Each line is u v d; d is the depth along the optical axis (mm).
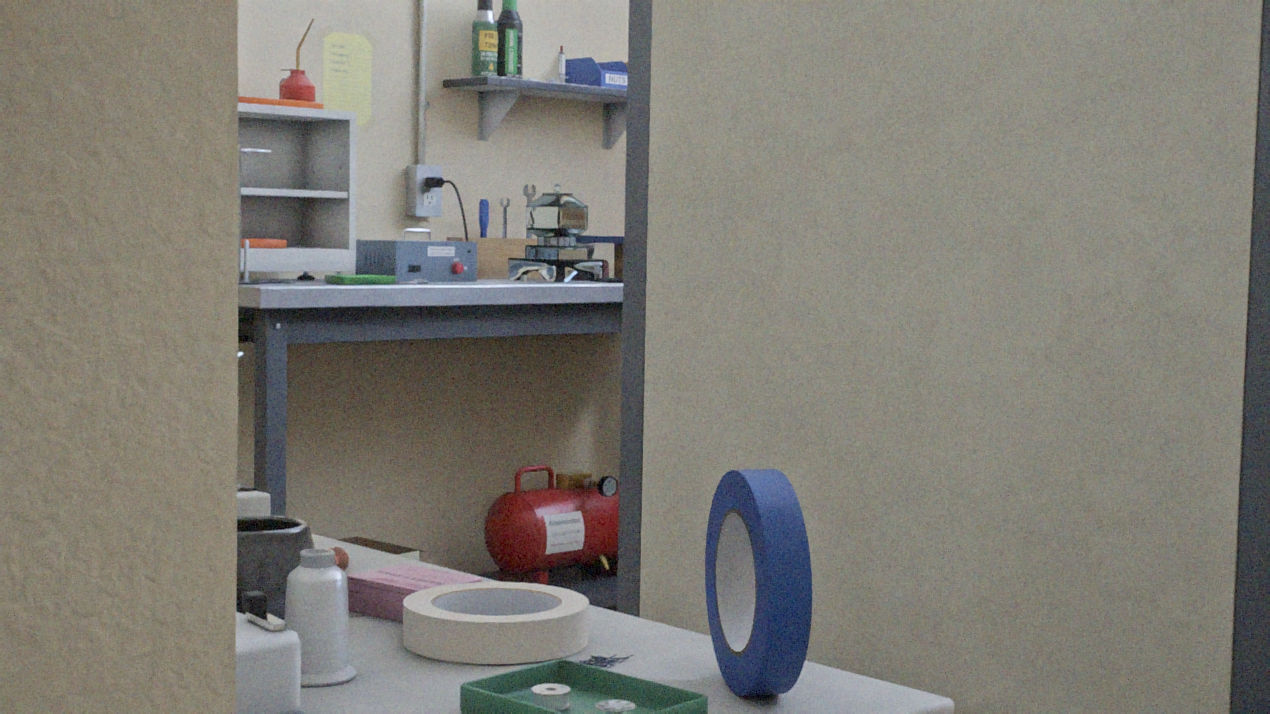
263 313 3215
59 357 375
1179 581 1845
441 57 3978
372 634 1077
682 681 979
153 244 388
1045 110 1945
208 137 396
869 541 2151
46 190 370
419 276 3625
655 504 2431
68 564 380
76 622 382
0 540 369
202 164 395
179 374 395
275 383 3229
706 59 2328
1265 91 1757
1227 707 1810
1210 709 1824
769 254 2257
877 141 2120
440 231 4008
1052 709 1966
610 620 1129
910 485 2101
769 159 2251
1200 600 1828
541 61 4184
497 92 4024
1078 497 1931
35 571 374
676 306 2387
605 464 4419
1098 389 1907
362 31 3825
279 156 3638
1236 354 1788
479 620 1008
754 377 2284
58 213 373
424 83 3924
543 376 4255
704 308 2347
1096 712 1924
